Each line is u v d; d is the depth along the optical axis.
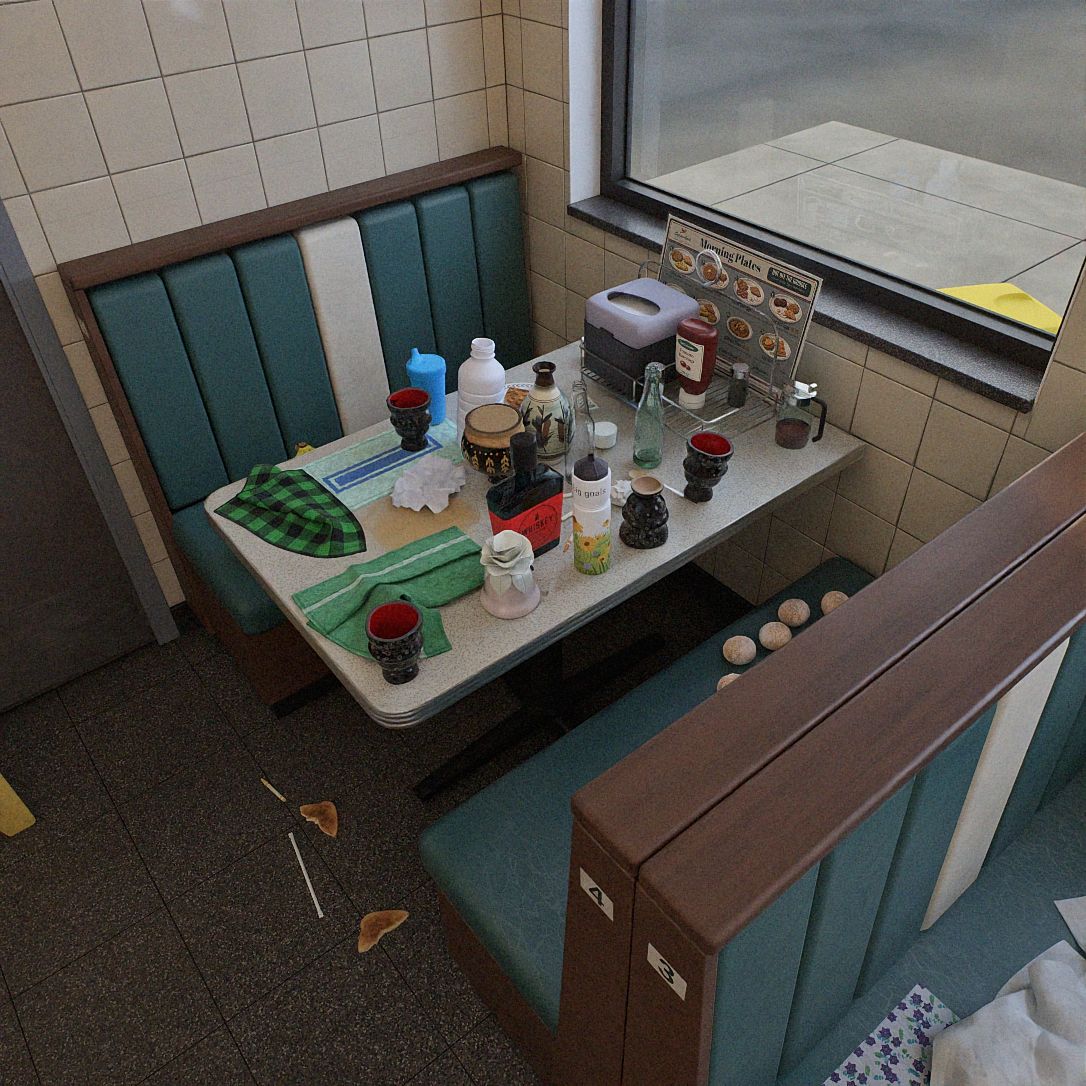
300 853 1.999
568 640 2.466
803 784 0.872
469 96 2.255
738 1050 0.995
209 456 2.161
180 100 1.854
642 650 2.371
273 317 2.105
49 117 1.727
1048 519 1.164
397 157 2.215
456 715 2.280
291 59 1.949
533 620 1.470
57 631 2.287
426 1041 1.698
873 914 1.099
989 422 1.641
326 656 1.425
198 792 2.124
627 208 2.259
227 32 1.846
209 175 1.962
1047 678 1.112
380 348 2.325
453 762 2.115
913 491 1.839
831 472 1.794
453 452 1.828
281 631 2.090
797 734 0.919
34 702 2.343
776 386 1.846
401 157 2.222
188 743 2.232
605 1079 1.189
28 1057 1.692
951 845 1.216
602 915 0.934
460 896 1.441
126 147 1.835
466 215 2.304
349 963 1.812
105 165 1.828
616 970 0.972
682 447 1.830
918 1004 1.284
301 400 2.247
